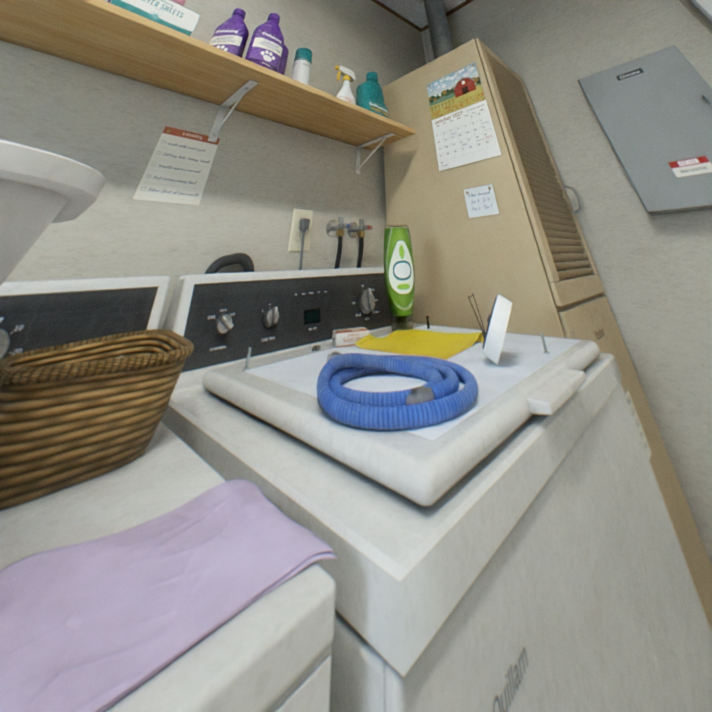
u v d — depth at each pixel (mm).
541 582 261
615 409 502
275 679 152
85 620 166
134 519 237
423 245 1048
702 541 749
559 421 372
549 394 368
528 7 1775
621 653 290
